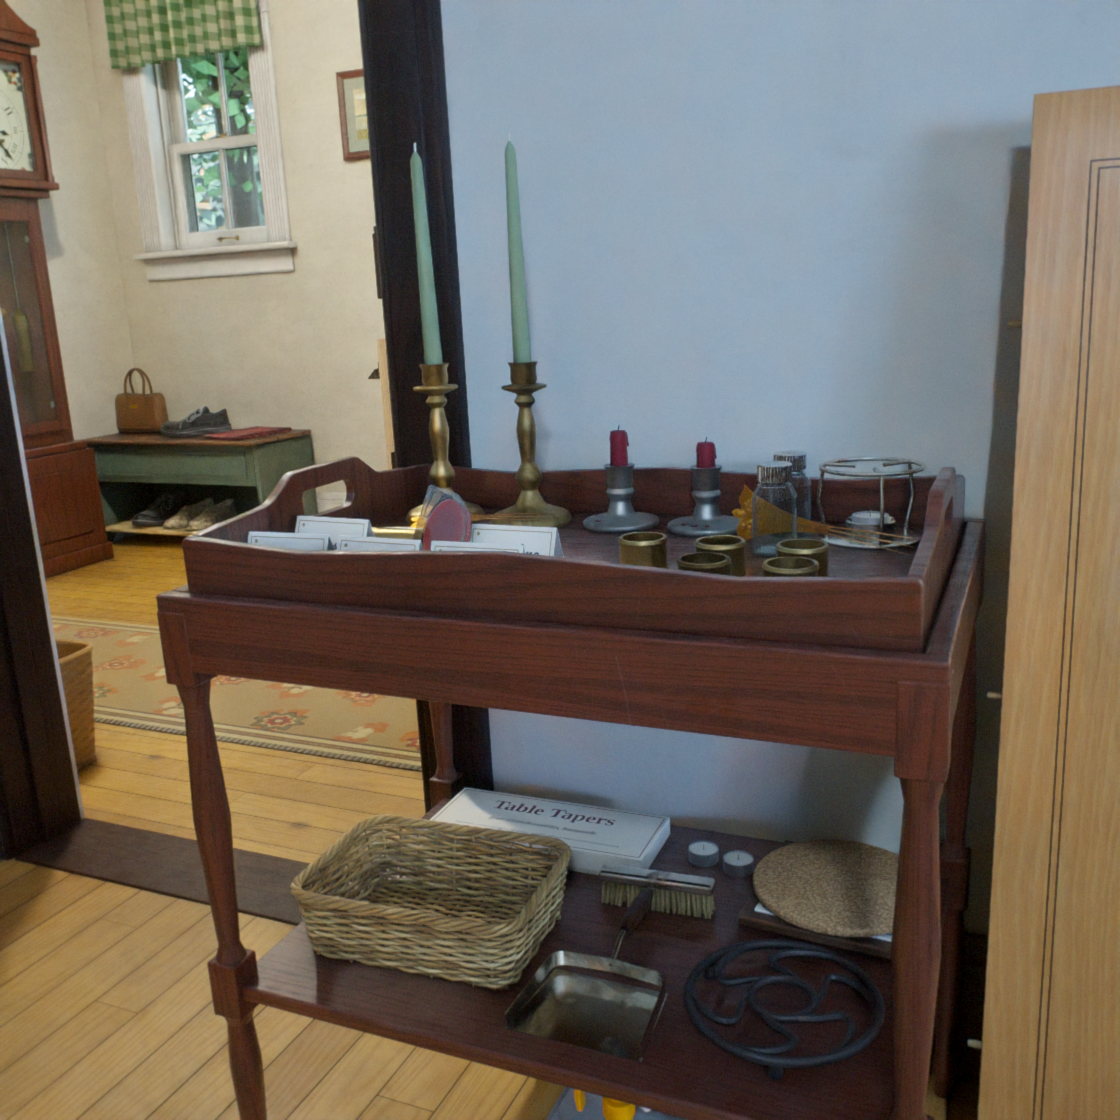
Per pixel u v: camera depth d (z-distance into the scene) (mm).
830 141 1155
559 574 856
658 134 1225
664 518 1253
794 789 1348
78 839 2054
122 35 4406
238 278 4524
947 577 961
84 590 3953
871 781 1305
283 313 4475
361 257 4266
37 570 2014
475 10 1277
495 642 870
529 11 1251
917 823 769
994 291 1125
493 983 1064
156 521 4623
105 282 4689
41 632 2029
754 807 1376
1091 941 1030
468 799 1416
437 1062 1412
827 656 762
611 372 1315
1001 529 1178
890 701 751
